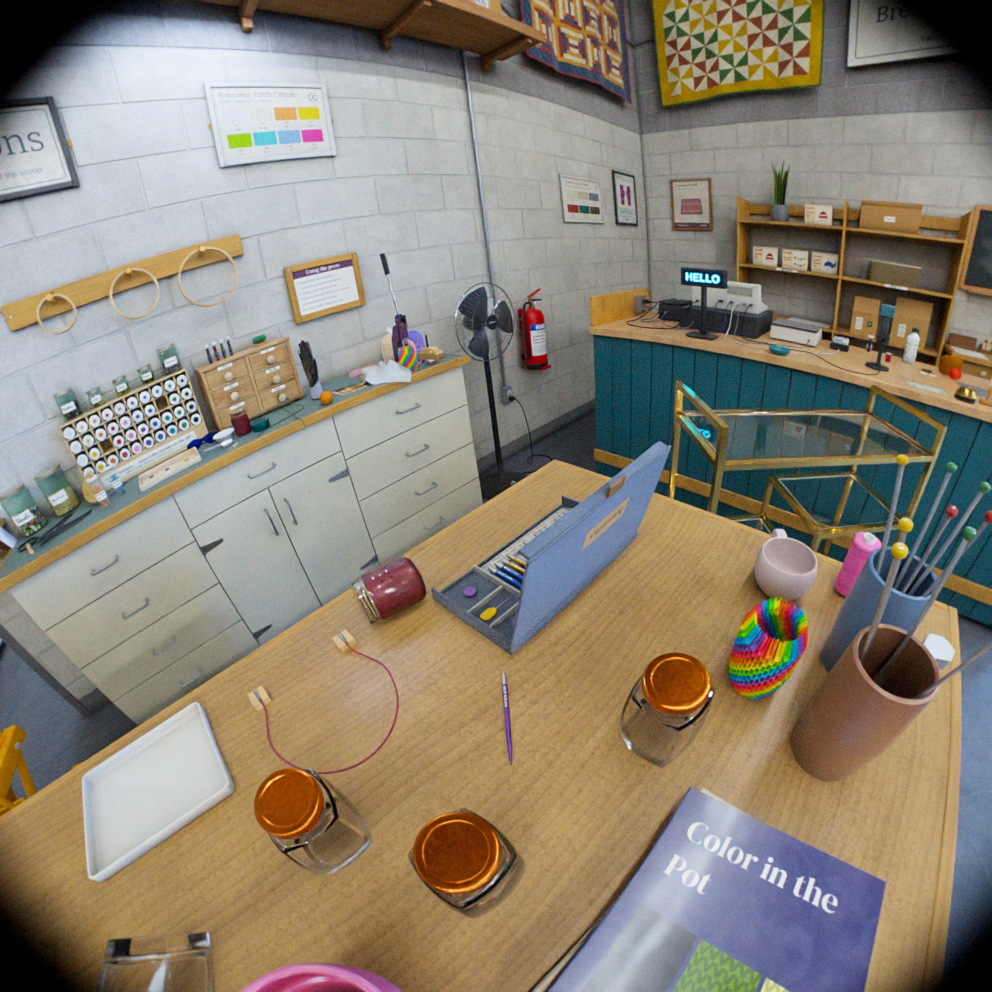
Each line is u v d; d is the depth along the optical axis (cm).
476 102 173.4
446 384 183.2
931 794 24.6
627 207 295.9
